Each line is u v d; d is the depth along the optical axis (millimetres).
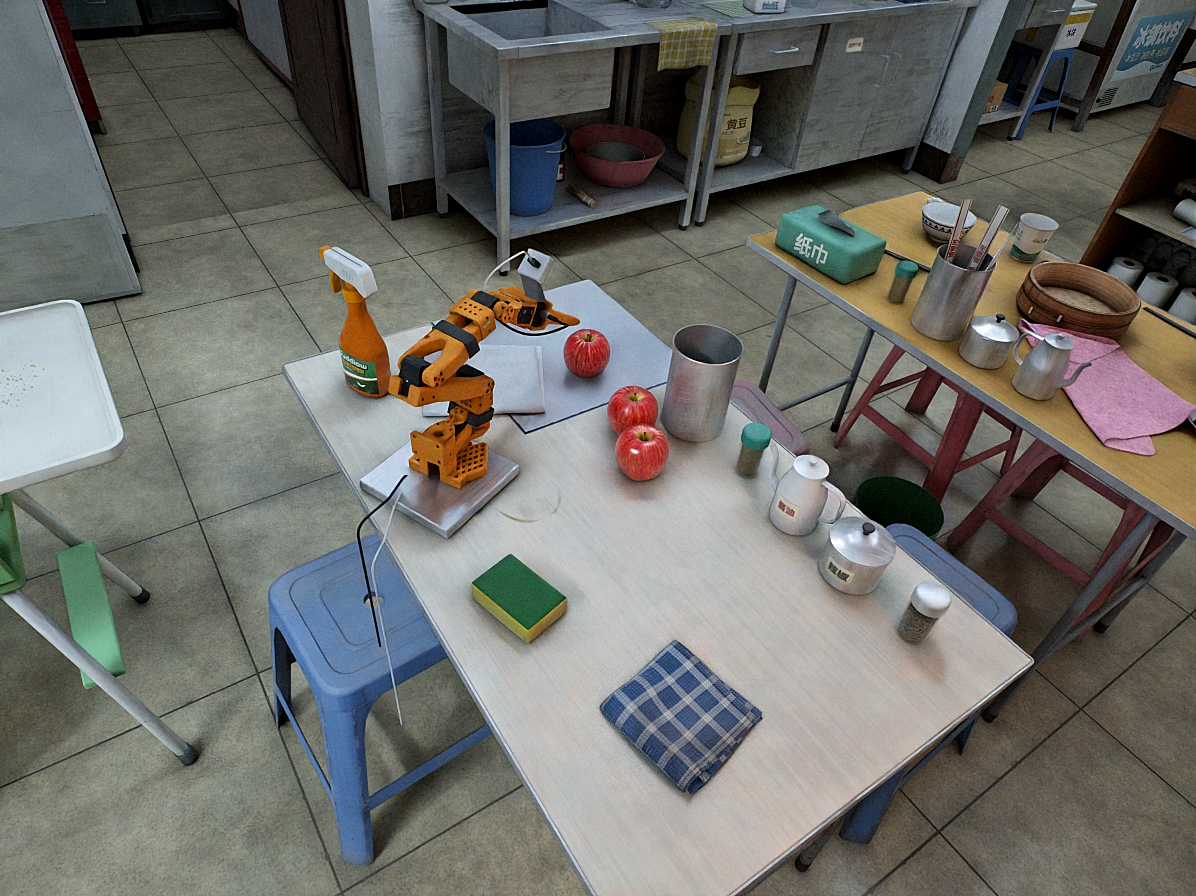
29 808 1412
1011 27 3442
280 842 1401
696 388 1129
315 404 1197
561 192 3093
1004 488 1890
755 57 2924
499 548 1014
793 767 823
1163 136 2676
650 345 1380
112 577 1641
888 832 1496
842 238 1585
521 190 2828
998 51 3494
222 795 1454
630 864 740
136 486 2004
